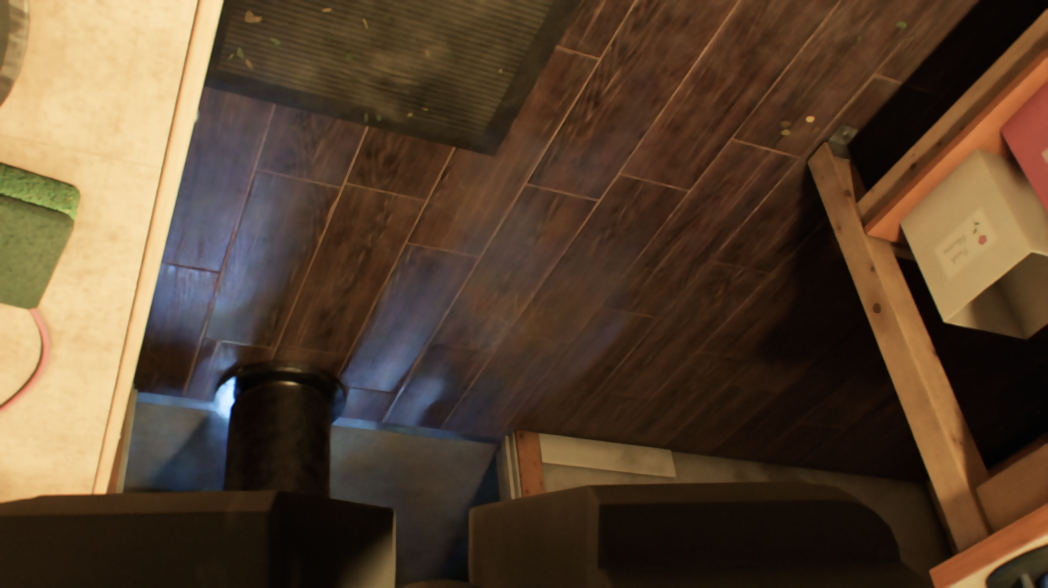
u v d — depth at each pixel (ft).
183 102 1.819
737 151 6.330
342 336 7.460
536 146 6.102
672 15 5.422
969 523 4.802
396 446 8.879
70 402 2.556
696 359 8.264
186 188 6.063
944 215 5.456
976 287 5.171
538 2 5.243
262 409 7.488
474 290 7.187
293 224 6.422
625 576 0.290
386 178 6.180
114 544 0.280
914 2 5.532
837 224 6.060
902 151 6.500
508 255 6.912
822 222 7.006
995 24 5.723
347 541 0.396
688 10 5.407
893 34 5.700
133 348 2.399
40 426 2.631
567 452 8.950
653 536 0.296
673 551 0.298
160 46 1.719
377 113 5.733
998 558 4.488
